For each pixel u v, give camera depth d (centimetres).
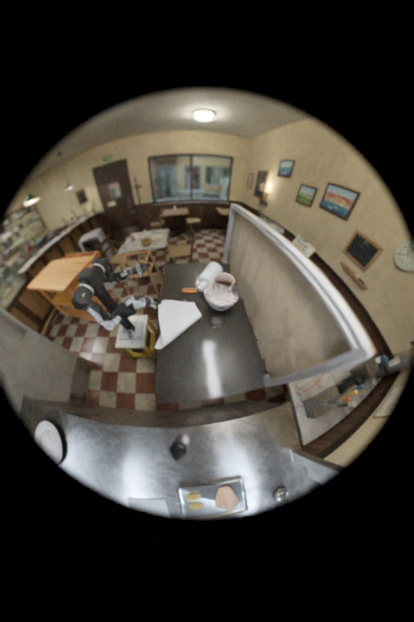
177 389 70.0
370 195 46.4
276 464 30.7
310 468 20.4
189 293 118.8
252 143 182.2
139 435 39.9
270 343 74.1
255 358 83.3
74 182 186.0
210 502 20.4
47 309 152.3
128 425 42.7
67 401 75.0
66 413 37.4
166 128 141.5
